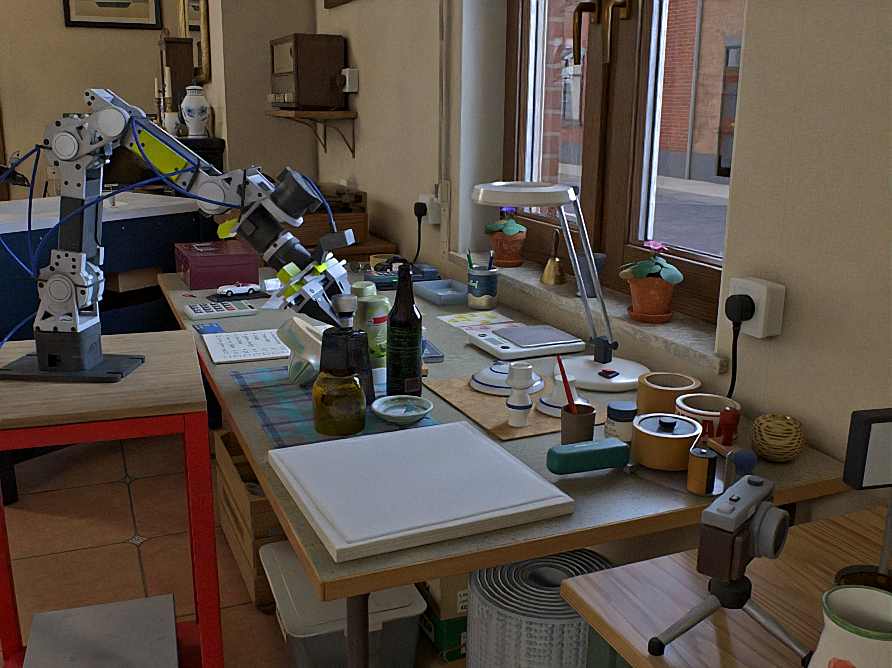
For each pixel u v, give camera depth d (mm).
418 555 950
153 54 5426
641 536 1732
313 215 2758
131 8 5308
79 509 2693
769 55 1303
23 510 2678
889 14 1104
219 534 2555
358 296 1590
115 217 2872
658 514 1055
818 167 1236
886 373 1160
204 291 2262
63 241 1366
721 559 787
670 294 1675
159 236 3039
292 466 1133
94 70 5316
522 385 1303
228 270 2300
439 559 944
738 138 1381
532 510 1025
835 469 1192
